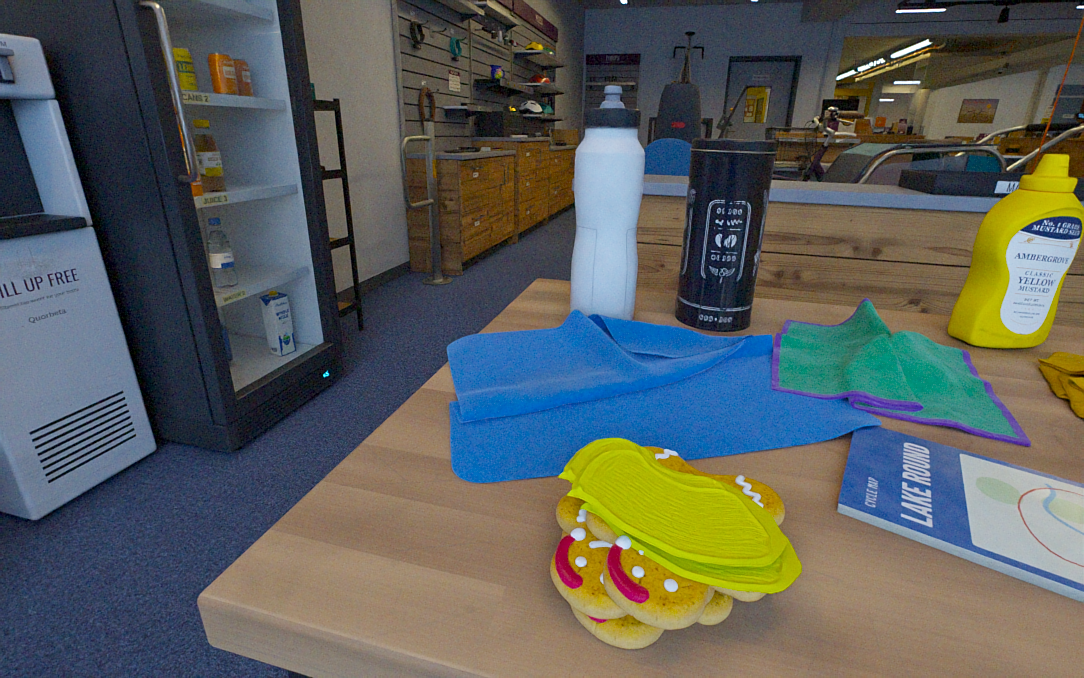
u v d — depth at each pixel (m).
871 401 0.397
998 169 1.996
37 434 1.234
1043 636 0.218
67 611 1.046
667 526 0.227
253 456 1.552
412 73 3.320
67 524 1.274
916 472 0.315
